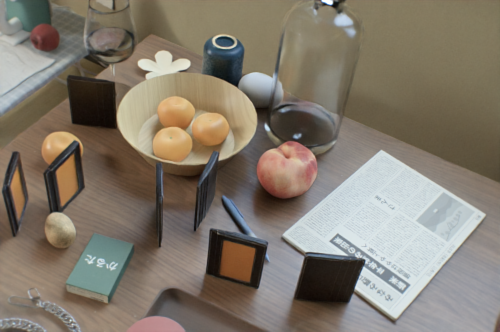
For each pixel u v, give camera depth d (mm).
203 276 913
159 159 984
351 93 1502
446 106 1393
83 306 861
